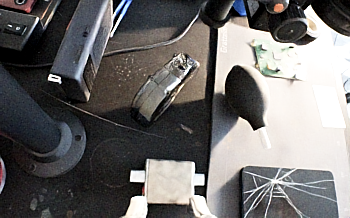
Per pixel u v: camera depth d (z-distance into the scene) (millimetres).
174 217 238
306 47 391
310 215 263
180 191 221
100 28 233
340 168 310
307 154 304
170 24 332
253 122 267
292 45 367
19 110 132
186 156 266
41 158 211
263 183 264
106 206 226
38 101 247
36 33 259
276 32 231
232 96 269
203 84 307
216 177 262
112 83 277
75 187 225
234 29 356
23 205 206
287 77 345
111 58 289
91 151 242
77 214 216
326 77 371
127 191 237
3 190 206
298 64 361
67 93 239
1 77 108
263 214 250
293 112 324
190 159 266
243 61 335
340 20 243
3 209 200
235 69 274
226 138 283
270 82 333
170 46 317
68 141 227
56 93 255
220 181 261
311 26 411
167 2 348
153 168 223
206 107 295
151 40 313
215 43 339
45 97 250
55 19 290
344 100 367
